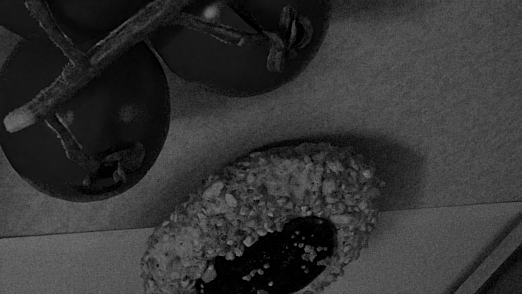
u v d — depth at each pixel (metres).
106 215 0.263
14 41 0.206
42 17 0.155
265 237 0.264
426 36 0.252
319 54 0.243
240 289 0.272
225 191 0.253
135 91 0.189
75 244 0.267
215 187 0.253
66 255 0.269
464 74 0.270
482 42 0.262
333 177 0.259
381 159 0.288
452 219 0.330
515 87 0.284
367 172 0.267
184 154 0.254
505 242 0.359
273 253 0.267
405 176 0.300
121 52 0.165
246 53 0.180
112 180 0.193
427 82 0.267
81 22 0.162
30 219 0.253
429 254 0.344
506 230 0.351
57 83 0.168
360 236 0.283
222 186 0.252
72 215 0.257
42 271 0.270
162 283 0.265
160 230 0.263
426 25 0.249
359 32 0.242
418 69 0.261
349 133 0.273
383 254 0.332
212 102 0.243
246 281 0.270
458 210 0.327
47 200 0.249
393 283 0.351
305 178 0.257
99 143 0.188
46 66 0.187
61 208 0.254
